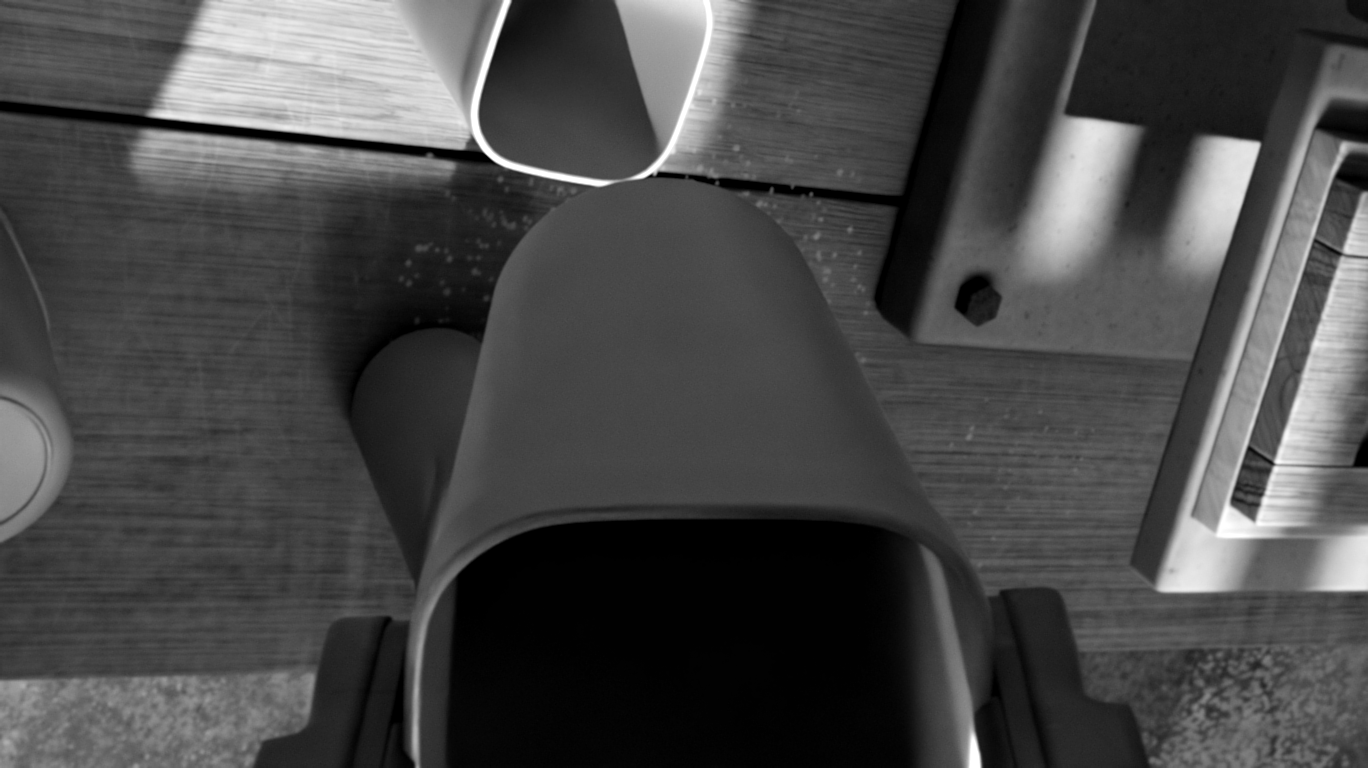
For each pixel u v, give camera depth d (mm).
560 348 259
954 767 239
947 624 241
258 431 659
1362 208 573
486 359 276
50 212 609
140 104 612
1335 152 582
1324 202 583
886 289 748
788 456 232
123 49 605
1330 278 578
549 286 280
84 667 654
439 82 654
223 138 627
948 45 740
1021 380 799
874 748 263
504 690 272
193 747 1587
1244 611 894
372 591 694
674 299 269
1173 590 617
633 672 284
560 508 219
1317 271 582
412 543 598
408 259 666
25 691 1512
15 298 552
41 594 640
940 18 735
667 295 271
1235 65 763
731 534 309
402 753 227
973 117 719
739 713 278
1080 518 834
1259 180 601
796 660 283
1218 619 888
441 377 631
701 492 222
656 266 279
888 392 771
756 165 717
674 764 270
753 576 300
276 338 652
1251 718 2138
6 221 595
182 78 616
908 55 733
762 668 284
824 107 723
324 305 657
